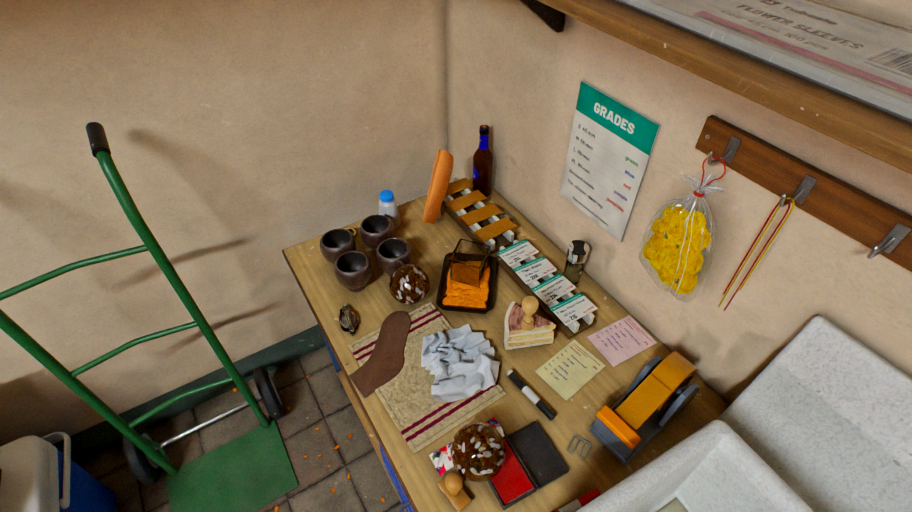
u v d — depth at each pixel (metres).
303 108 1.319
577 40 0.982
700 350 1.016
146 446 1.459
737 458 0.689
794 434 0.800
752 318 0.875
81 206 1.171
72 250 1.223
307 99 1.309
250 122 1.265
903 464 0.689
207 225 1.379
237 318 1.650
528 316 1.008
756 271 0.832
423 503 0.866
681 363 0.911
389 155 1.572
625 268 1.122
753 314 0.870
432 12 1.350
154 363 1.578
